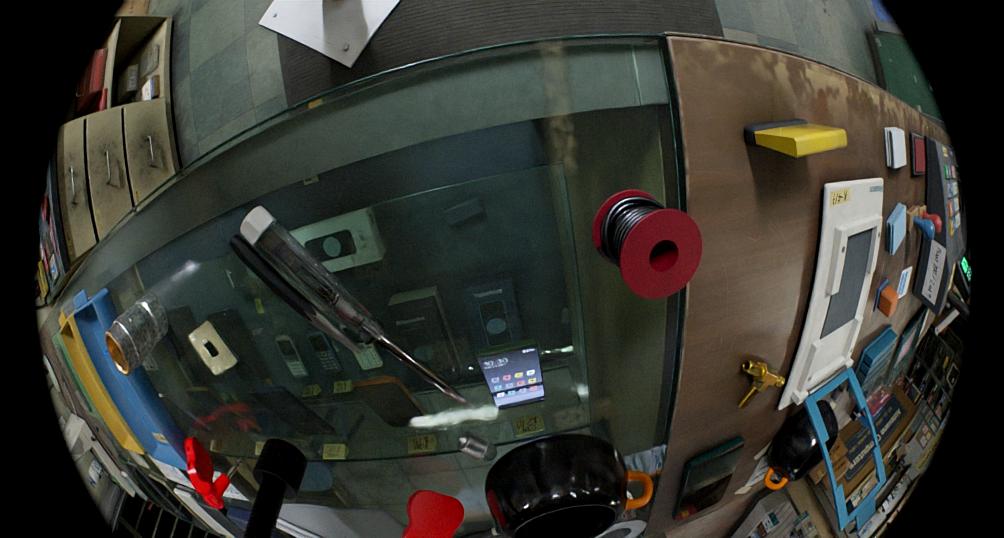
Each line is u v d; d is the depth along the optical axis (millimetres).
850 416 373
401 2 824
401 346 208
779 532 2103
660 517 362
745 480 363
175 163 867
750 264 215
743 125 175
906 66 485
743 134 178
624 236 165
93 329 186
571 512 278
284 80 876
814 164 187
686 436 286
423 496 269
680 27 893
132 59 568
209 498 199
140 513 494
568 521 269
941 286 180
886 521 1393
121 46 411
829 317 235
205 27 702
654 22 888
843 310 236
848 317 242
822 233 202
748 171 188
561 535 253
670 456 297
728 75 162
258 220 161
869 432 1768
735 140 179
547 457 232
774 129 161
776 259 216
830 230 199
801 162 186
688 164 185
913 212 196
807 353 252
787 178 191
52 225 219
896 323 298
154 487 329
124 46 434
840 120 170
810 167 187
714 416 279
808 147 132
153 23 499
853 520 2130
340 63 885
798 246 214
